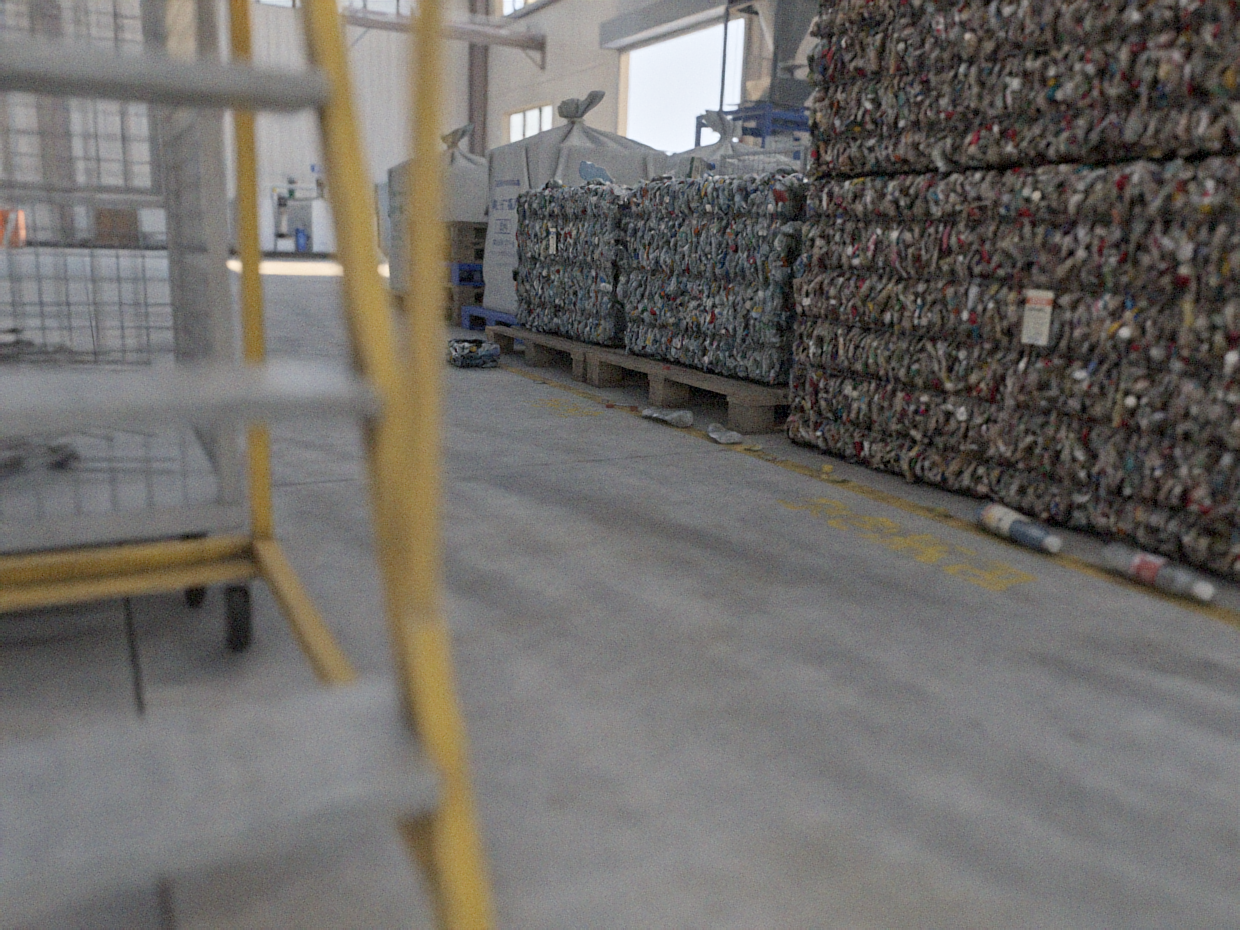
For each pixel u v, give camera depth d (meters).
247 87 0.805
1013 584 1.891
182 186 1.932
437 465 0.724
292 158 24.166
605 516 2.247
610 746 1.226
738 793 1.132
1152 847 1.059
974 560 2.029
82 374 0.768
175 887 0.934
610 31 18.758
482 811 1.077
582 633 1.575
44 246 22.091
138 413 0.680
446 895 0.698
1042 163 2.293
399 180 7.961
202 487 1.635
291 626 1.213
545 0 22.263
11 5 20.910
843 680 1.440
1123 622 1.715
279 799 0.646
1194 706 1.401
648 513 2.286
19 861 0.574
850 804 1.119
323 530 2.060
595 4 20.195
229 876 0.953
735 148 6.535
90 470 1.640
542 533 2.099
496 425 3.277
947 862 1.019
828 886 0.973
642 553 1.991
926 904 0.952
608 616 1.650
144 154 22.658
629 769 1.175
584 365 4.316
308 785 0.664
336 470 2.578
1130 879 1.003
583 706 1.329
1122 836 1.077
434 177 0.664
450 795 0.717
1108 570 1.998
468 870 0.706
